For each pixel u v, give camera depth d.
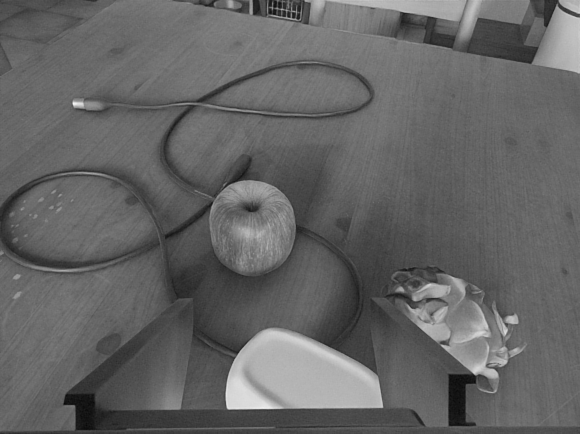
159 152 0.537
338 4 2.397
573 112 0.676
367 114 0.635
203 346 0.373
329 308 0.407
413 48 0.792
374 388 0.202
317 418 0.077
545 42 2.128
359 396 0.200
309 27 0.824
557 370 0.380
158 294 0.405
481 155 0.585
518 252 0.470
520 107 0.676
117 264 0.425
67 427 0.322
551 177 0.562
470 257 0.461
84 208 0.472
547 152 0.599
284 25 0.822
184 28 0.785
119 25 0.775
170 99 0.627
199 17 0.821
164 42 0.744
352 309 0.407
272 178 0.525
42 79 0.639
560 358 0.388
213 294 0.409
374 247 0.461
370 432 0.065
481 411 0.351
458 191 0.532
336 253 0.452
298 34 0.800
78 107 0.589
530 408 0.355
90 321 0.382
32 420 0.324
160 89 0.643
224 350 0.365
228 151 0.555
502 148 0.599
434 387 0.090
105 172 0.505
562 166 0.580
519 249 0.473
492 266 0.454
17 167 0.509
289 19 2.579
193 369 0.358
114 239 0.445
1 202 0.470
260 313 0.398
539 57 2.172
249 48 0.750
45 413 0.328
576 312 0.422
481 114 0.655
